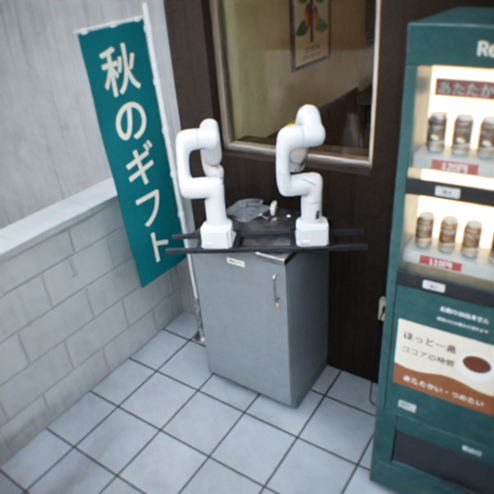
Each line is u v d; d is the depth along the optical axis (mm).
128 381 2698
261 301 2132
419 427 1722
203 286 2311
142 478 2159
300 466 2156
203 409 2483
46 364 2364
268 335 2210
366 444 2228
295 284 2079
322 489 2050
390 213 2057
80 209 2356
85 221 2370
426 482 1831
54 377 2424
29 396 2317
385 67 1796
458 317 1435
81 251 2391
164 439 2339
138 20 2016
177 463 2216
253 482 2104
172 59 2324
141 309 2862
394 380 1686
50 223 2242
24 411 2309
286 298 2037
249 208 2375
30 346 2261
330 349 2623
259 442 2284
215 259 2174
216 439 2317
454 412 1604
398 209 1384
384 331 1613
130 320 2803
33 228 2209
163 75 2400
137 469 2202
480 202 1244
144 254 2372
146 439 2346
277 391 2363
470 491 1709
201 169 2545
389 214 2061
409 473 1860
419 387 1638
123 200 2181
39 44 2810
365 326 2414
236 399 2524
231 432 2346
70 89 2836
